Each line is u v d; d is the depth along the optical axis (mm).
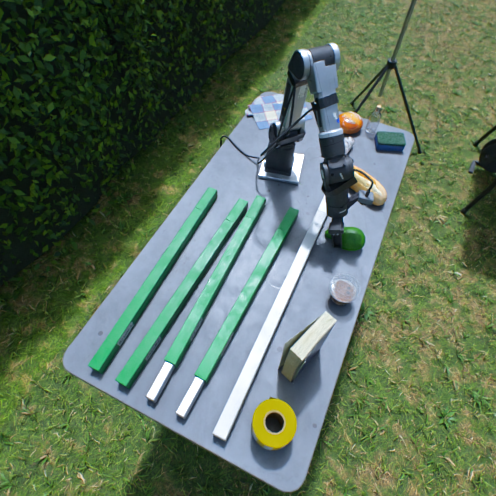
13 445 1388
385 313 1714
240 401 769
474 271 1850
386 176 1185
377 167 1207
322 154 860
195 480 1335
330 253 1015
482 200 2117
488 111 2556
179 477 1335
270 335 850
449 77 2808
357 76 2806
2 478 1329
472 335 1661
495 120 2530
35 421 1436
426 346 1629
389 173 1192
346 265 994
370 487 1332
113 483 1326
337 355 856
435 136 2427
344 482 1339
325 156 852
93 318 898
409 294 1772
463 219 2036
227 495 1311
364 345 1627
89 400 1482
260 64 2853
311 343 689
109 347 828
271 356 853
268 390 810
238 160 1216
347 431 1433
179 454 1381
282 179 1154
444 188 2166
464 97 2674
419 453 1395
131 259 1859
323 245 1030
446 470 1356
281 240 1001
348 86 2706
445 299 1760
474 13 3412
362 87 2710
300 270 949
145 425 1434
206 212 1085
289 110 970
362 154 1241
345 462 1375
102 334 876
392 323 1687
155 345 848
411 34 3177
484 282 1815
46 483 1323
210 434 760
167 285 952
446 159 2305
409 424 1451
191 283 923
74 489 1314
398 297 1762
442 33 3194
